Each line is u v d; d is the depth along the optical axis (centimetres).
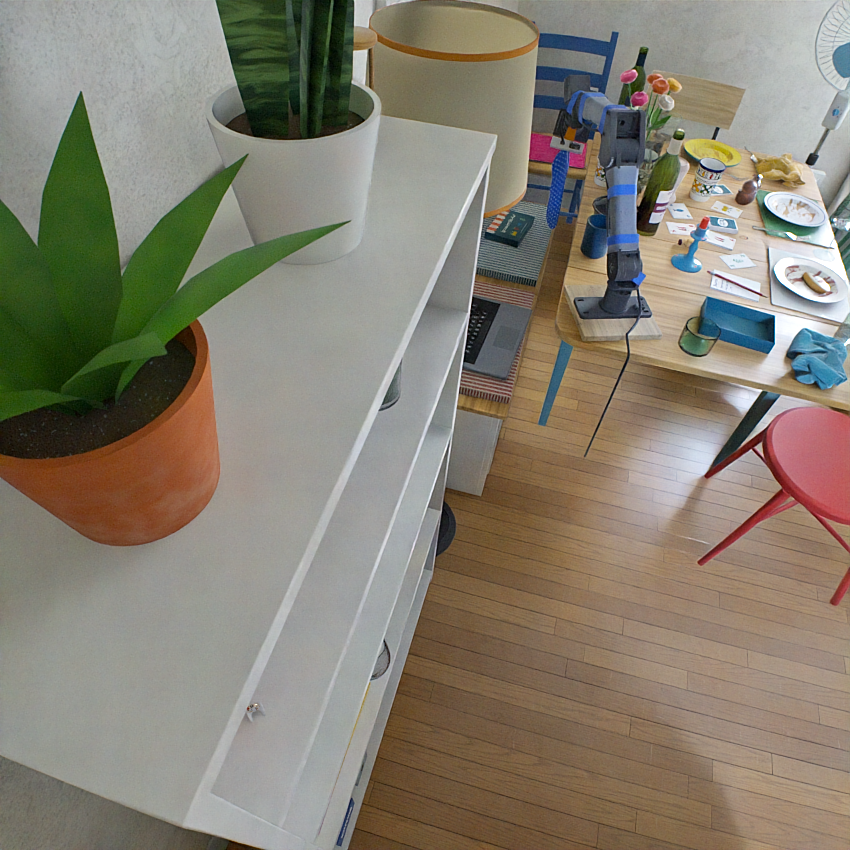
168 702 32.1
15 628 34.1
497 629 174.0
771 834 142.5
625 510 202.0
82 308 32.6
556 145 161.3
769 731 158.4
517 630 174.1
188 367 35.4
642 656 170.6
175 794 29.4
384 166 70.1
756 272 165.3
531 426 223.5
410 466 78.5
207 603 35.8
